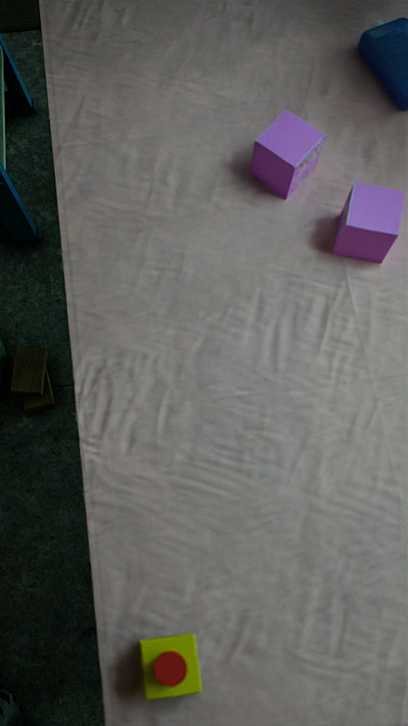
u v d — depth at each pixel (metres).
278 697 0.775
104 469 0.861
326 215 0.974
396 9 1.093
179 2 1.104
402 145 1.010
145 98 1.044
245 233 0.967
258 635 0.796
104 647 0.794
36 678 1.627
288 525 0.836
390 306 0.927
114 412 0.885
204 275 0.947
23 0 2.295
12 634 1.659
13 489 1.772
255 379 0.897
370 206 0.889
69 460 1.795
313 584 0.813
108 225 0.974
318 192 0.987
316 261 0.951
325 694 0.775
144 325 0.924
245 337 0.916
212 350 0.911
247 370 0.901
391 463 0.859
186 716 0.770
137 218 0.977
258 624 0.800
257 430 0.875
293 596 0.809
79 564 1.710
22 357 1.807
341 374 0.897
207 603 0.808
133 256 0.958
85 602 1.680
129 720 0.769
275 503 0.845
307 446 0.867
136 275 0.948
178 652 0.723
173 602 0.809
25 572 1.705
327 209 0.977
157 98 1.044
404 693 0.774
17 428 1.825
